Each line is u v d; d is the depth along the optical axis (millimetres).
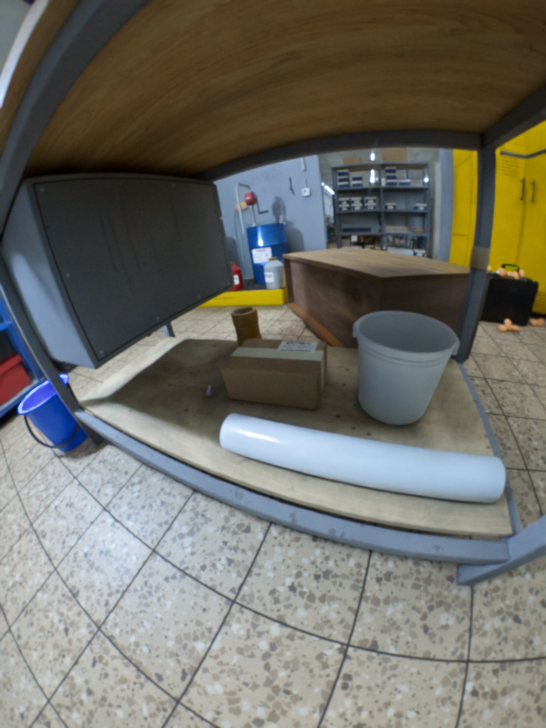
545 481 364
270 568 405
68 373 1495
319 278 1154
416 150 4942
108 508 548
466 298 520
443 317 702
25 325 495
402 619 263
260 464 419
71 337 383
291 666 230
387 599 305
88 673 171
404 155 2605
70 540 445
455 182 1223
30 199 209
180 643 268
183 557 435
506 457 476
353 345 972
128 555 431
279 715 151
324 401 543
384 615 280
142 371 821
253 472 406
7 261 378
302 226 2110
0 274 389
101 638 247
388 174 2924
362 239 7074
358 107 271
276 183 1926
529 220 868
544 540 135
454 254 1519
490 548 209
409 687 151
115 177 337
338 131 387
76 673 161
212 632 292
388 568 358
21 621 211
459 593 264
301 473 390
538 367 750
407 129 333
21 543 400
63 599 300
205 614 324
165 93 183
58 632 227
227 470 416
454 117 230
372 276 624
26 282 370
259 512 356
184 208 540
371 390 438
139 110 203
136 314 479
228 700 176
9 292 428
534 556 150
